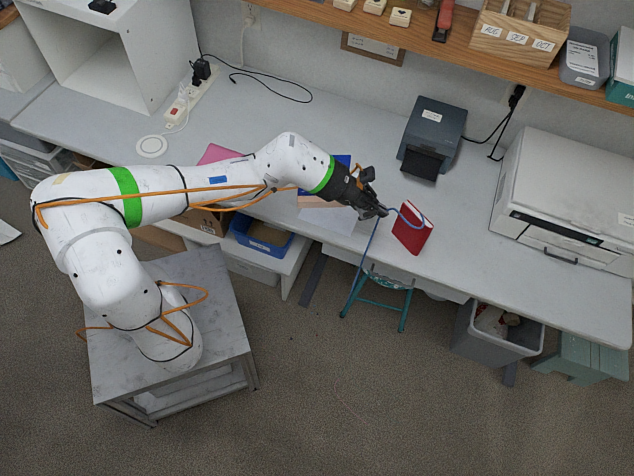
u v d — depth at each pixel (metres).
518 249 1.294
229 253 1.701
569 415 1.761
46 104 1.459
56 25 1.412
